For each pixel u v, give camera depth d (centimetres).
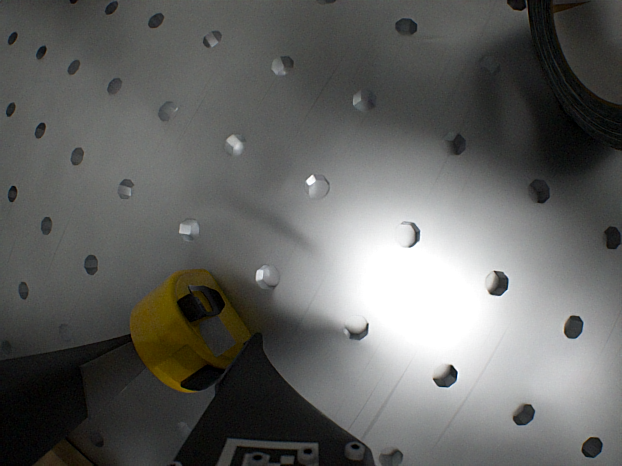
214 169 17.2
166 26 18.5
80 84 19.2
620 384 13.3
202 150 17.4
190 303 11.7
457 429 14.4
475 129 15.5
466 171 15.4
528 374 14.2
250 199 16.8
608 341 13.6
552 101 15.0
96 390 9.4
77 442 17.3
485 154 15.3
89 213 18.2
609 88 11.9
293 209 16.4
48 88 19.7
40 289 18.4
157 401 16.7
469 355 14.7
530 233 14.7
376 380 15.2
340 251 15.9
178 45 18.2
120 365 11.1
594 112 12.5
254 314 16.3
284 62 17.8
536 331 14.3
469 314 14.8
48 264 18.4
